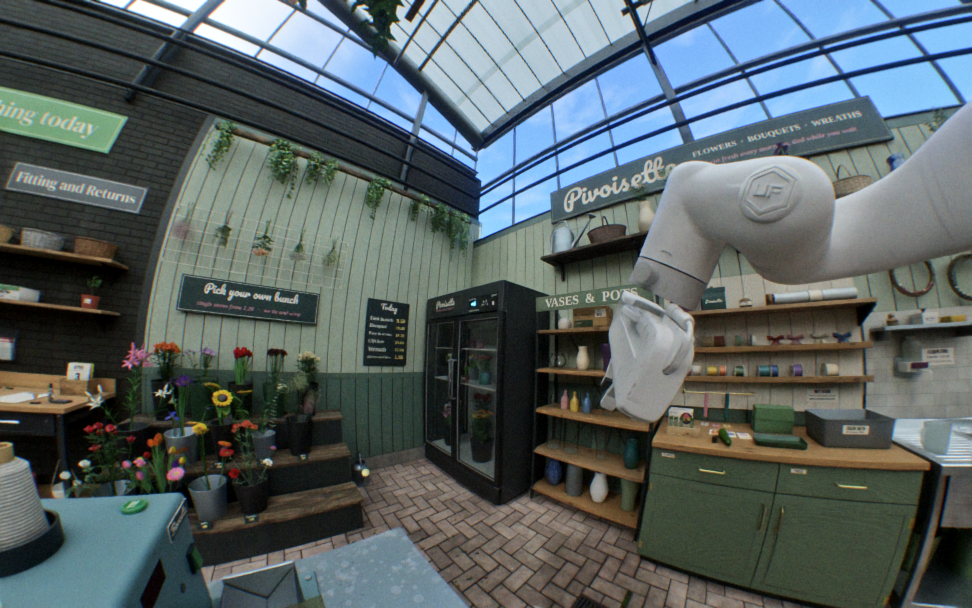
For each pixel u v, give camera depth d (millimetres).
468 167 3356
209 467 888
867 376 637
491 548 1288
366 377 2274
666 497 1039
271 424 1387
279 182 1644
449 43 2336
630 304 261
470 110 3308
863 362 710
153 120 747
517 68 2553
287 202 1719
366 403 2246
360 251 2291
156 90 660
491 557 1208
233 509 860
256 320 1546
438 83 2926
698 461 973
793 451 695
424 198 2716
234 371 1293
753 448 830
